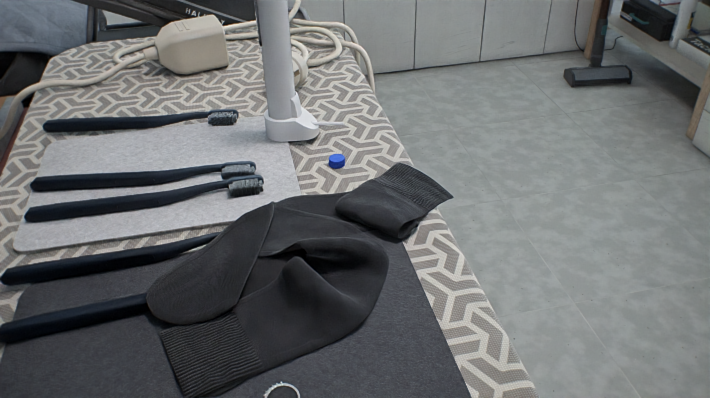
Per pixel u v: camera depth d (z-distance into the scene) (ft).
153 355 1.279
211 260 1.422
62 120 2.017
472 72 8.852
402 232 1.565
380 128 2.025
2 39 3.161
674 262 5.598
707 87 6.893
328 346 1.287
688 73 7.304
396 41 8.620
